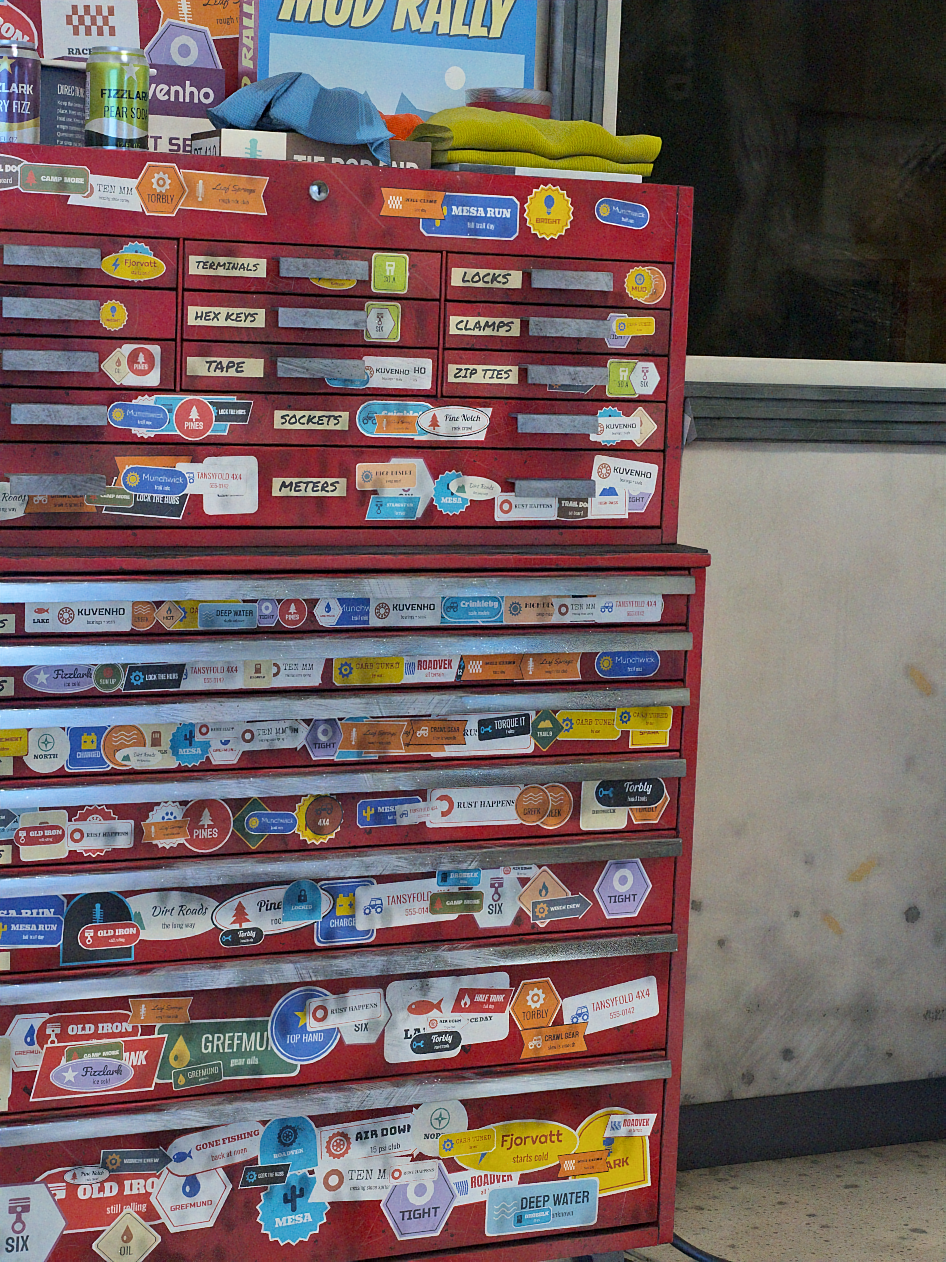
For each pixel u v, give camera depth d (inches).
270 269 104.79
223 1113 105.63
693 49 296.05
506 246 109.10
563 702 109.76
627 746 112.61
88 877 101.81
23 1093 102.97
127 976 103.13
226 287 104.10
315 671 105.84
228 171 103.48
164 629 102.86
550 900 111.97
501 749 109.99
